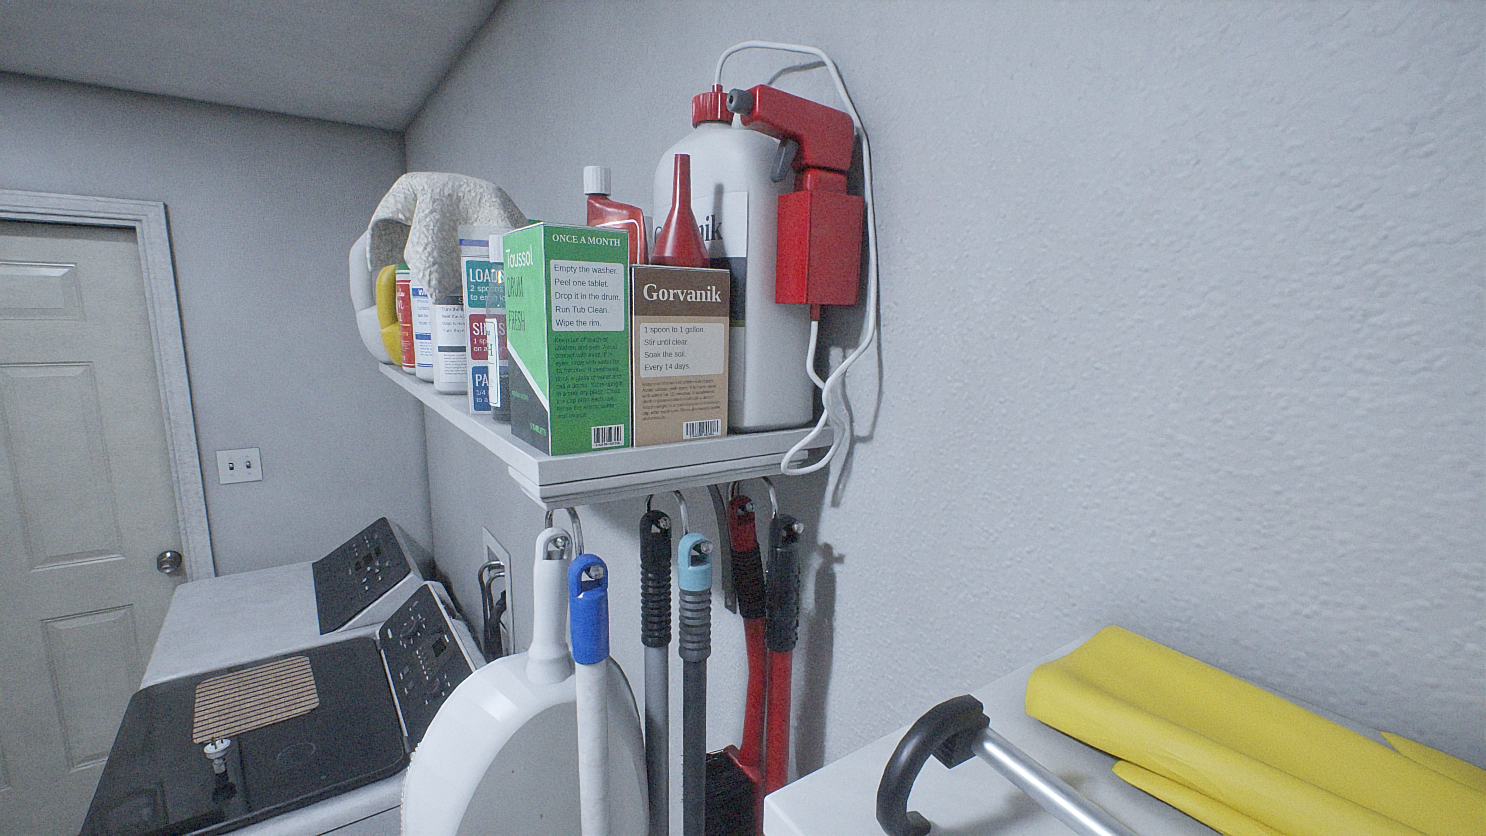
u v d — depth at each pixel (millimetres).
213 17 1411
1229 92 339
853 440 590
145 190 1980
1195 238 357
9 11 1402
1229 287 346
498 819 522
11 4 1368
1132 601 402
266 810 1156
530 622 1535
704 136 556
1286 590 338
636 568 1008
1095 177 397
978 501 487
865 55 538
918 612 545
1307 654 333
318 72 1739
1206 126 348
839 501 613
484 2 1314
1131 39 374
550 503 471
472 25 1424
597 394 479
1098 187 396
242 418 2207
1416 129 285
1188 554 374
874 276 544
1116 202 389
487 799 513
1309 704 331
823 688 657
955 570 510
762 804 685
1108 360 401
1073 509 427
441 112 1820
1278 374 332
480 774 507
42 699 2109
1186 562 375
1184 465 371
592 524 1146
